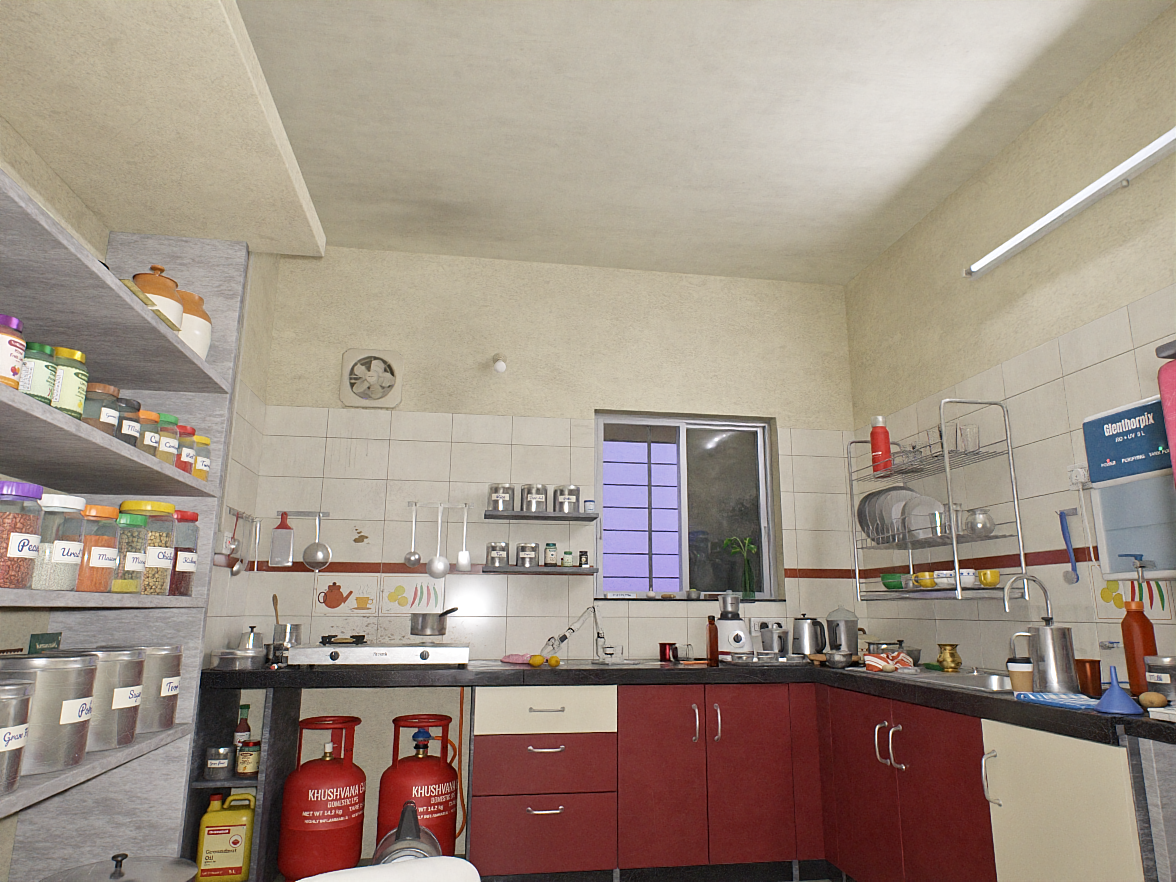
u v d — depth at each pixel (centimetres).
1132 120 247.0
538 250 397.3
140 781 182.7
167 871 163.0
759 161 317.7
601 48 254.2
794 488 406.0
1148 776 171.1
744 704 320.3
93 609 189.0
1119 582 243.9
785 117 289.3
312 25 244.8
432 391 386.3
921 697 247.0
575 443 391.8
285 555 355.9
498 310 401.3
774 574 403.7
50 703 130.1
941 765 238.5
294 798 294.3
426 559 367.4
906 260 375.2
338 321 386.2
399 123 293.9
